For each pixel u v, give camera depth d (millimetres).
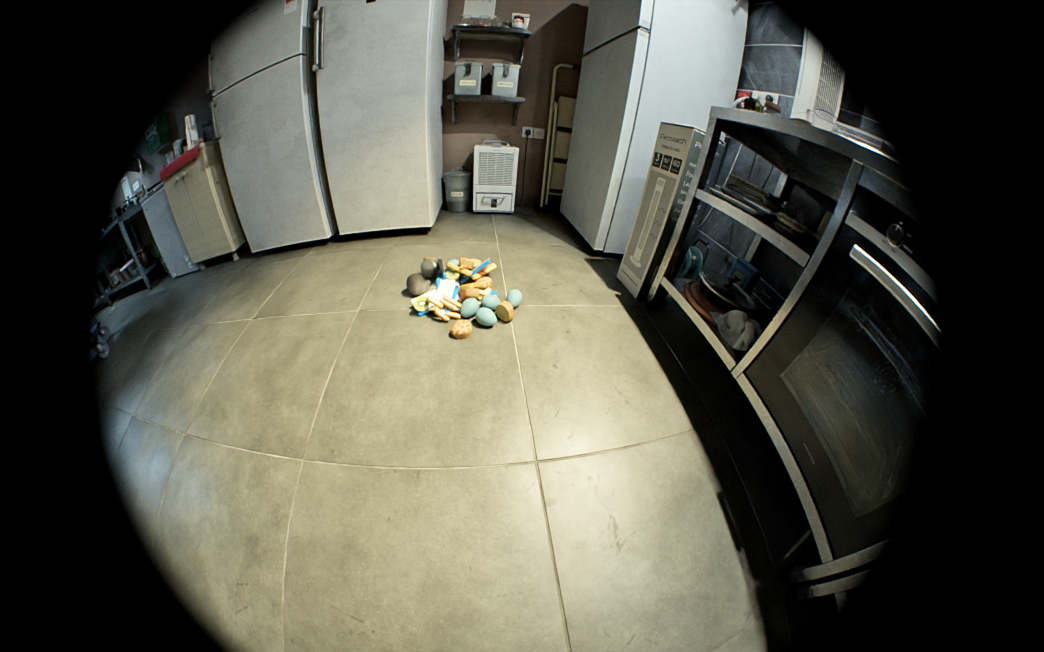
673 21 467
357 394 652
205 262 1210
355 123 894
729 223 1041
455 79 1119
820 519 250
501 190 1664
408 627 280
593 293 1115
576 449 603
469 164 1715
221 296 923
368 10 469
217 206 908
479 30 918
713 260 1205
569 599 350
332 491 453
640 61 651
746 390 568
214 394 534
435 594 341
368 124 917
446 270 1154
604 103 972
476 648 267
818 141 223
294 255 1251
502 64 1076
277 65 500
